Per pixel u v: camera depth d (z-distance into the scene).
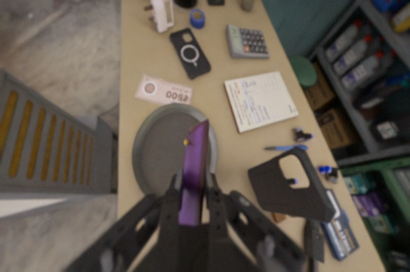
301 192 0.163
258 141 0.324
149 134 0.288
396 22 0.803
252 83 0.365
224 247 0.060
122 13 0.394
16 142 0.436
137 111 0.303
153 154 0.276
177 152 0.285
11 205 0.526
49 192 0.512
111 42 1.482
